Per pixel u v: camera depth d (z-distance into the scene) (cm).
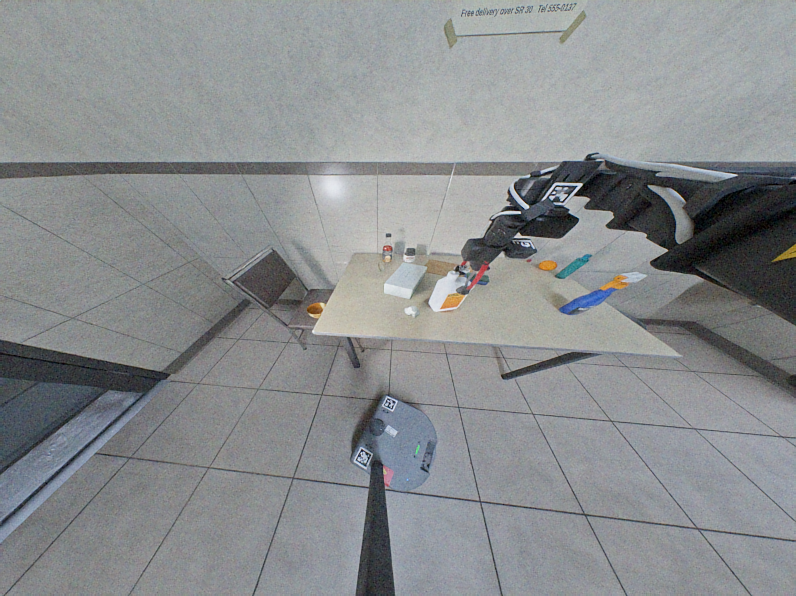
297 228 94.2
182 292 110.3
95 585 55.8
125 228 84.5
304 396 100.6
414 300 68.1
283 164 69.7
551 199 23.9
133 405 96.5
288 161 68.7
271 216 89.4
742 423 90.1
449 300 56.9
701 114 50.7
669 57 43.6
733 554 60.1
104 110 60.5
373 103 54.1
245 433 86.9
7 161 57.9
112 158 72.9
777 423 90.1
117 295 84.0
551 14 40.2
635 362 117.3
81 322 74.8
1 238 58.1
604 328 56.6
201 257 119.3
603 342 52.3
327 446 83.0
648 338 53.4
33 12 45.6
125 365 90.8
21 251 61.4
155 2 43.0
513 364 116.3
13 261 60.3
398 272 72.9
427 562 59.0
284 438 85.4
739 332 117.7
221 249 111.9
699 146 56.2
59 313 69.6
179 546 61.5
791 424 89.7
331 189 76.1
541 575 57.1
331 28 44.0
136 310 90.9
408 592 54.9
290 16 43.1
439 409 95.3
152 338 98.2
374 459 69.2
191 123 61.5
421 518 66.2
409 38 44.3
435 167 66.5
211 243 108.3
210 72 51.6
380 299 68.6
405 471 66.5
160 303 100.2
